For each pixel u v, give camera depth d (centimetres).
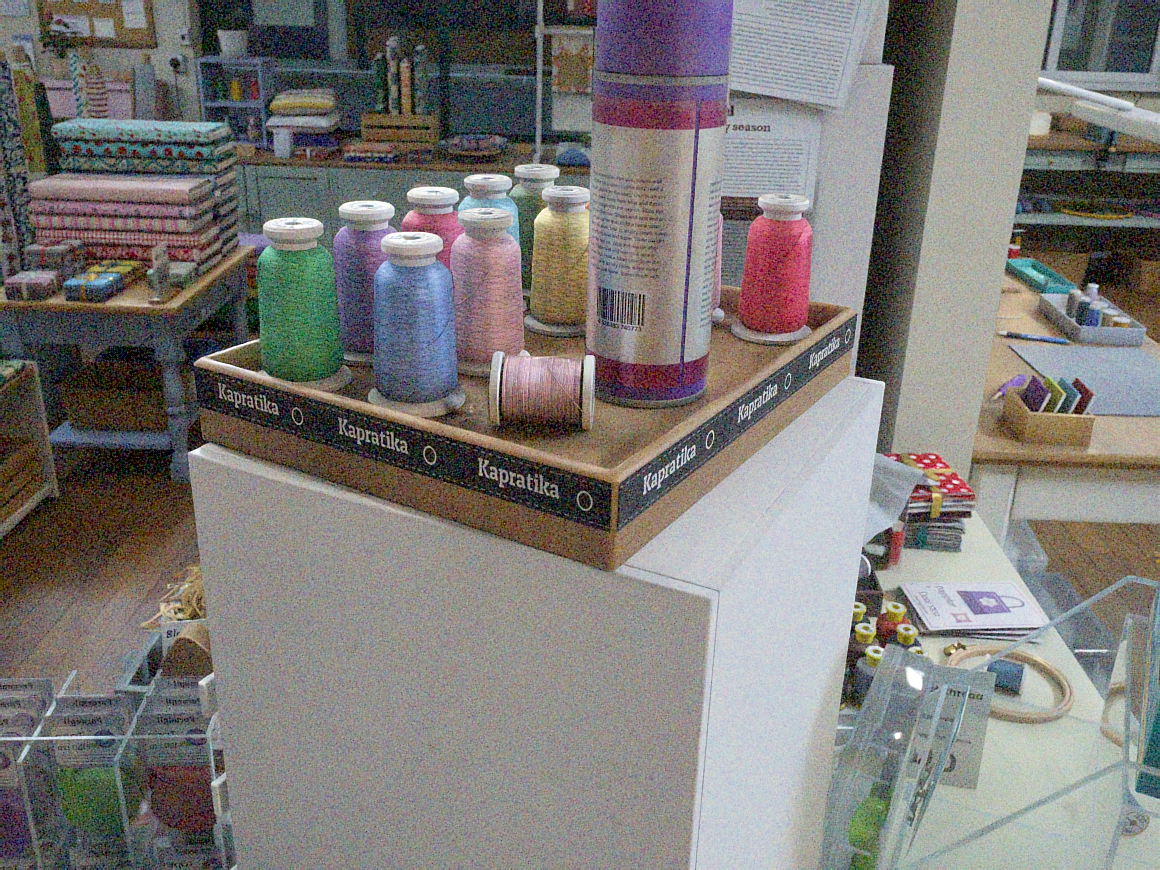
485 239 52.1
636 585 41.4
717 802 46.8
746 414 49.9
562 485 41.4
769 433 53.3
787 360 53.3
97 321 313.3
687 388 50.6
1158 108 581.1
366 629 49.1
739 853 52.7
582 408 46.1
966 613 128.1
